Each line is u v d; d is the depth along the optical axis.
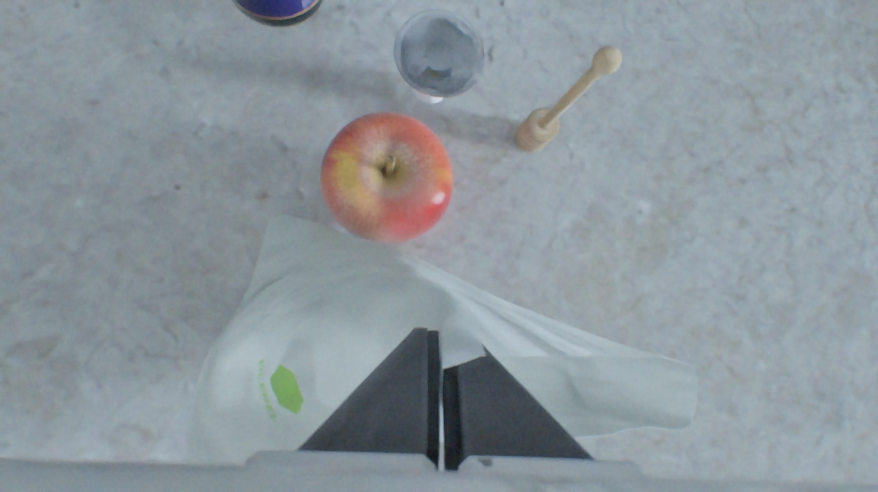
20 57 0.304
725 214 0.348
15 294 0.289
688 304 0.337
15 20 0.306
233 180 0.311
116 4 0.315
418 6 0.339
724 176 0.351
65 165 0.300
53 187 0.298
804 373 0.341
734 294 0.341
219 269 0.303
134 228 0.300
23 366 0.285
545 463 0.063
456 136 0.331
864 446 0.340
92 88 0.307
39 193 0.296
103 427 0.286
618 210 0.339
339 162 0.261
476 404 0.076
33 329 0.287
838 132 0.366
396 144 0.266
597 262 0.332
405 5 0.338
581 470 0.063
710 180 0.349
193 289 0.300
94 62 0.309
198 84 0.315
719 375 0.333
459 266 0.321
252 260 0.306
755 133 0.358
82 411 0.286
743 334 0.339
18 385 0.283
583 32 0.351
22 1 0.308
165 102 0.311
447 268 0.320
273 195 0.312
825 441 0.337
